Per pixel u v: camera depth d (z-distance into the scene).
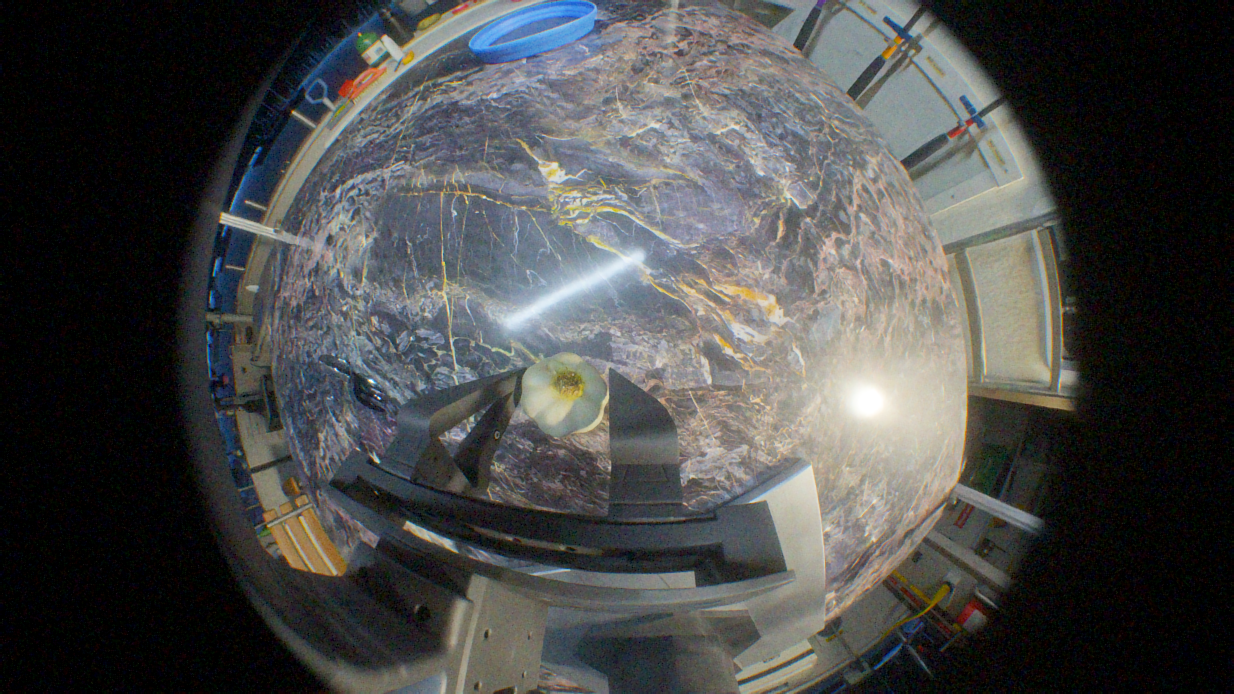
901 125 0.238
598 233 0.162
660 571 0.062
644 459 0.067
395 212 0.166
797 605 0.146
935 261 0.153
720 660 0.104
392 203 0.166
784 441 0.160
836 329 0.158
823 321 0.159
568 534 0.050
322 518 0.177
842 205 0.157
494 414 0.117
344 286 0.168
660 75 0.160
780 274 0.159
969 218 0.178
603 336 0.162
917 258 0.154
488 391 0.107
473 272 0.164
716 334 0.161
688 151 0.160
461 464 0.098
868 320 0.157
